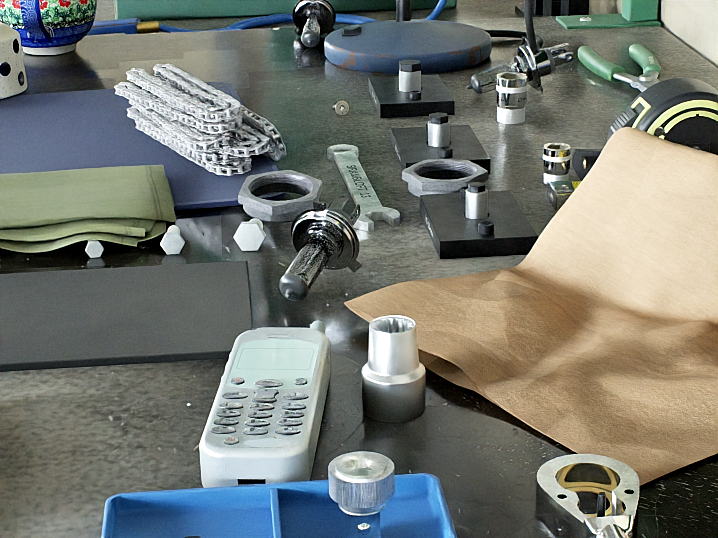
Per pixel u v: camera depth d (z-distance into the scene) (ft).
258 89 4.230
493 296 2.652
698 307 2.615
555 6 5.480
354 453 1.945
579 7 5.233
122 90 3.712
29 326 2.632
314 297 2.772
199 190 3.332
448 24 4.629
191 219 3.198
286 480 2.066
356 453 1.945
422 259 2.943
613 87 4.164
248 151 3.367
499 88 3.791
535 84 4.091
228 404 2.179
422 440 2.236
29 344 2.559
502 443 2.221
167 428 2.291
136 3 5.909
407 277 2.855
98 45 4.810
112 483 2.134
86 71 4.480
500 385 2.351
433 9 6.033
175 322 2.634
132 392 2.411
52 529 2.016
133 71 3.766
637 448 2.186
